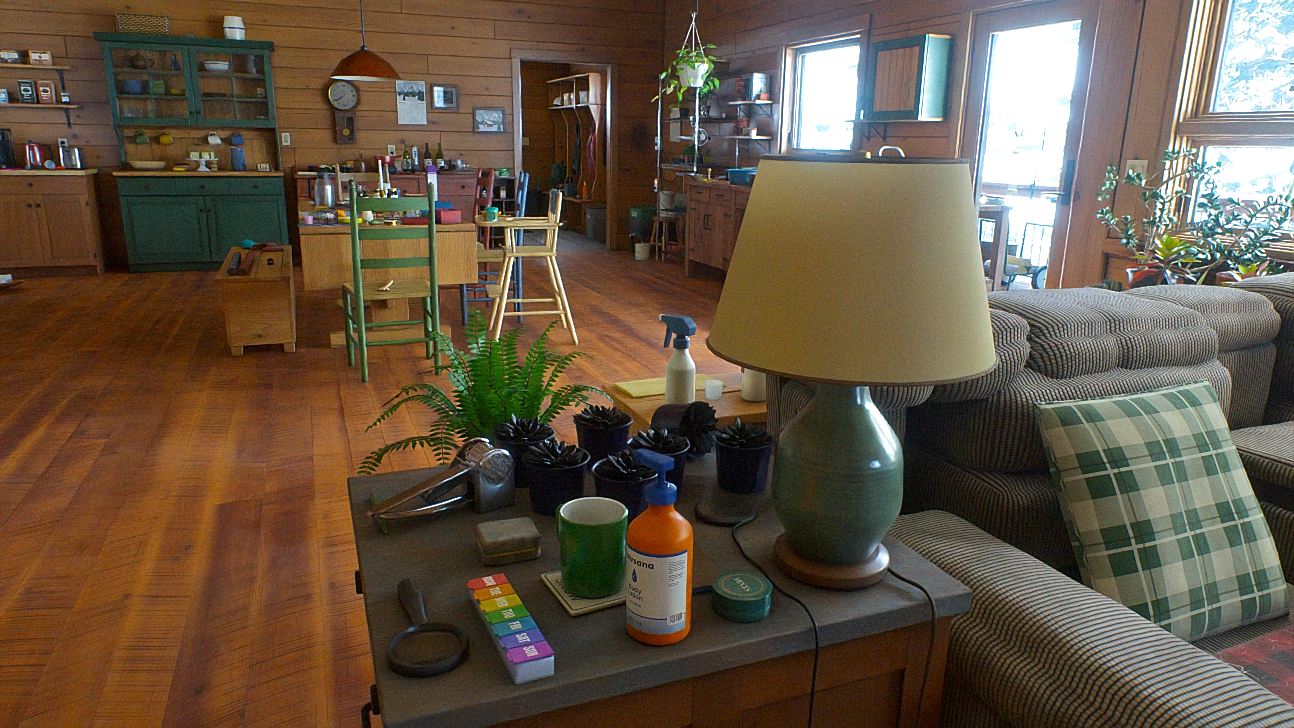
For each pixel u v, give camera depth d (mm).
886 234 866
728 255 7208
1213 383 1605
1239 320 1859
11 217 7194
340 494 3054
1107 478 1326
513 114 9041
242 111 8088
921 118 5411
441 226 4881
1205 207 3733
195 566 2530
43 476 3166
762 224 935
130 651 2111
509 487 1258
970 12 5186
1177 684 987
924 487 1621
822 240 881
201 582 2441
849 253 871
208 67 7709
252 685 1990
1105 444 1346
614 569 996
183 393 4200
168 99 7803
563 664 886
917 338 872
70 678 2003
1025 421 1441
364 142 8572
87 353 4921
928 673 1036
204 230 7820
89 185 7446
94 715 1879
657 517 900
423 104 8682
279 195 8002
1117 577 1298
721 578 1006
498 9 8740
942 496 1576
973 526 1400
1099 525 1317
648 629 912
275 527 2790
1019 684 1082
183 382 4385
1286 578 1619
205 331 5515
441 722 815
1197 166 3799
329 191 5755
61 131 7606
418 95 8644
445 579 1052
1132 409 1396
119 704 1915
